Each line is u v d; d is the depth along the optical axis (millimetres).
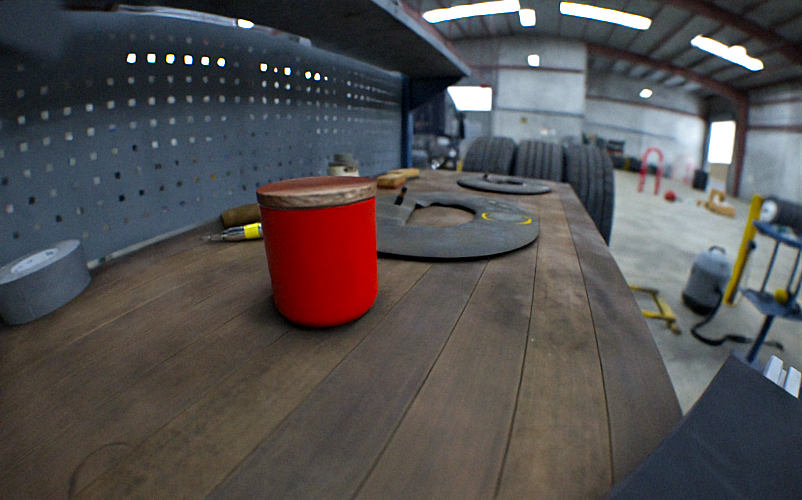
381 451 129
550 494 103
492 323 232
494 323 232
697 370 1181
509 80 17566
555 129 17515
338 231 191
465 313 246
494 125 19055
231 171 559
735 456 65
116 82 297
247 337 205
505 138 1780
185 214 480
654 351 186
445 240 372
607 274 316
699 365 1212
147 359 167
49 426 88
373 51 759
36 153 208
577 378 170
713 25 6850
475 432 139
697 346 1361
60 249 232
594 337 209
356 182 217
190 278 290
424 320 236
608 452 118
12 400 87
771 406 77
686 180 13977
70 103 237
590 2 9863
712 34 7288
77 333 174
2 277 150
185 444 116
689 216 5146
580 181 1444
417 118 14367
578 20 12165
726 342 1340
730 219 5497
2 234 176
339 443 132
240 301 252
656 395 147
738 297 1853
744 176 12177
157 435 115
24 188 201
